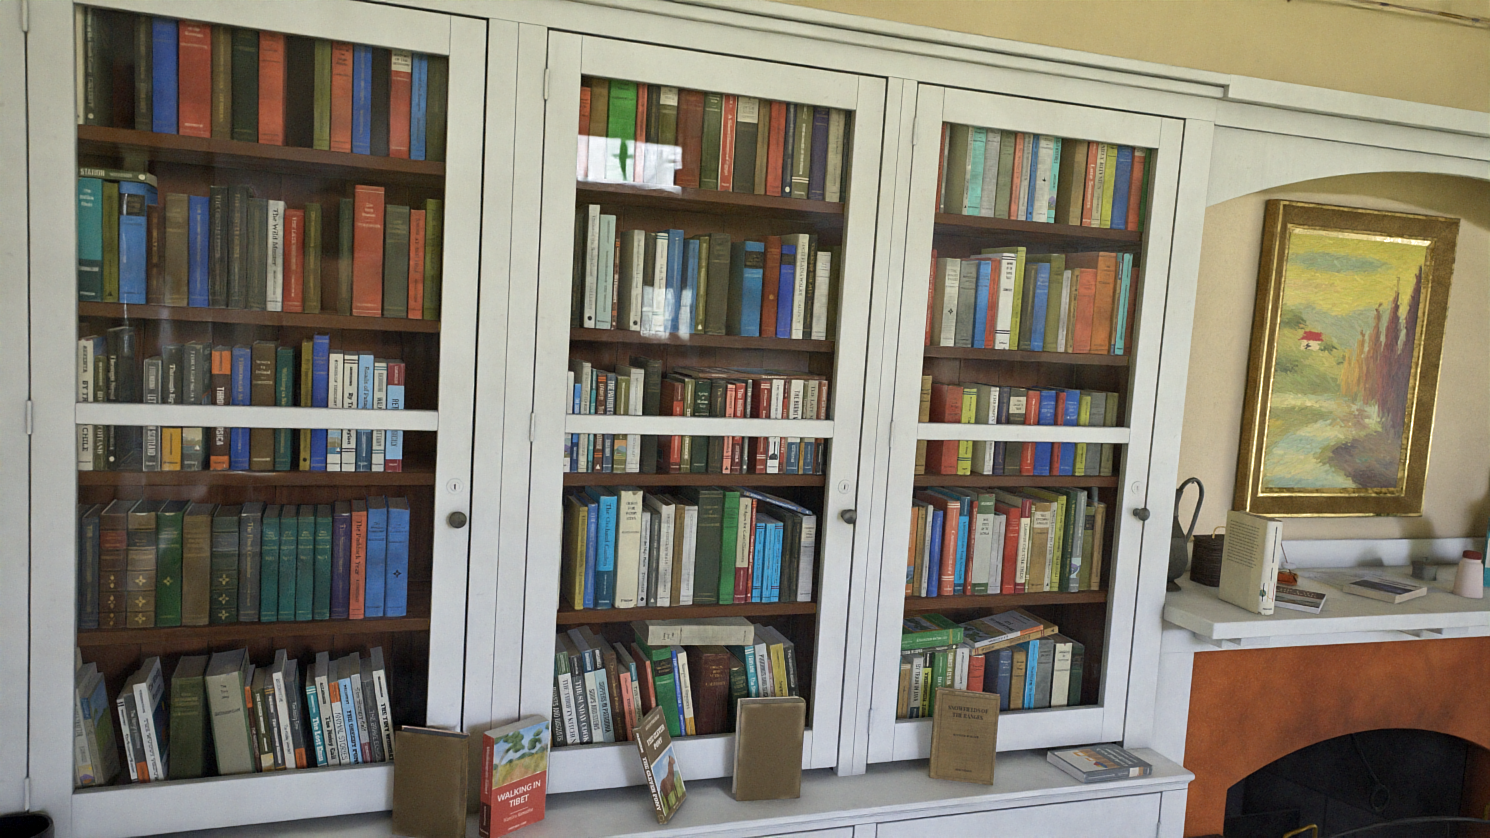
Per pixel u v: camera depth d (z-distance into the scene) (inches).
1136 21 102.48
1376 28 112.07
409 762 73.33
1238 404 110.78
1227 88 91.22
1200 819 102.74
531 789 76.17
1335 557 116.66
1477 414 122.07
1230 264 108.42
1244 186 94.76
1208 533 111.38
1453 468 121.80
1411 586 106.48
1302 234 110.24
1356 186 112.61
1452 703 112.21
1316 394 113.27
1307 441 113.59
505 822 74.71
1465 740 118.14
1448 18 115.07
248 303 70.91
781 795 82.62
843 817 82.08
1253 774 139.20
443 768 72.93
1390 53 113.06
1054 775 90.29
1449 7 114.94
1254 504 111.38
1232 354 109.80
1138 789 91.74
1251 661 102.67
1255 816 126.90
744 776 81.76
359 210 72.36
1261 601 94.52
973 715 87.21
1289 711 104.96
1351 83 111.84
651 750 78.16
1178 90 90.17
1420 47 114.28
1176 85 89.95
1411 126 99.45
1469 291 119.53
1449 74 116.02
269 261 71.15
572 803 79.95
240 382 71.31
